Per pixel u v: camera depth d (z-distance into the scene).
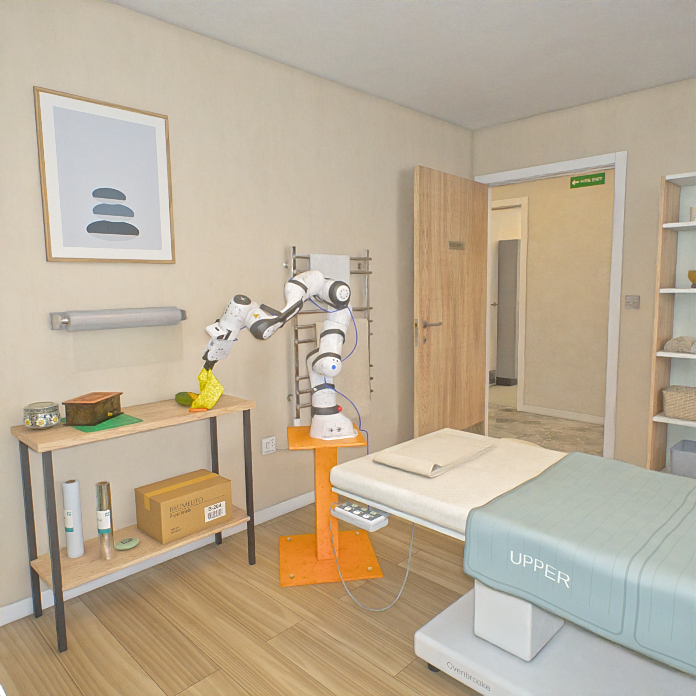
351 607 2.151
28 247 2.048
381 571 2.396
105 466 2.315
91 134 2.167
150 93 2.339
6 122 1.970
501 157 3.982
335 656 1.869
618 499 1.540
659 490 1.602
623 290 3.473
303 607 2.156
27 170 2.028
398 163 3.540
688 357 2.956
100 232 2.218
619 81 3.145
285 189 2.896
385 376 3.599
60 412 2.171
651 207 3.316
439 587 2.284
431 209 3.496
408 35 2.525
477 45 2.642
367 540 2.686
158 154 2.370
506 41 2.602
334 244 3.182
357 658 1.858
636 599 1.170
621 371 3.527
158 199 2.384
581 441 4.336
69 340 2.176
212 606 2.171
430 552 2.582
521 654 1.655
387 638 1.960
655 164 3.279
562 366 5.050
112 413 2.145
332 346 2.383
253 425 2.856
